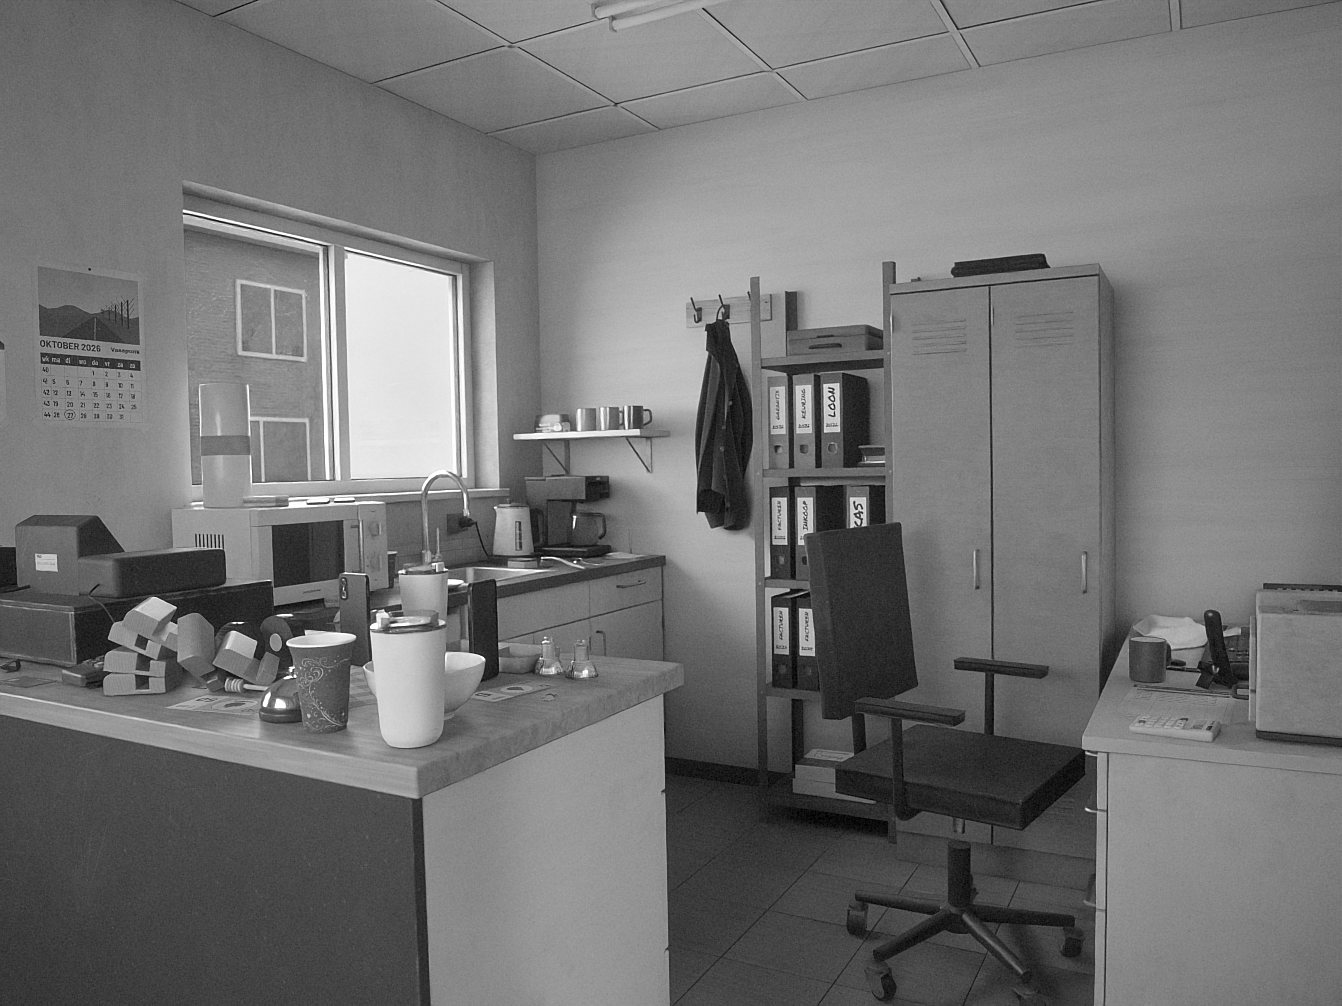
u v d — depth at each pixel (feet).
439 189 12.192
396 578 10.865
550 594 10.969
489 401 13.272
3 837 4.781
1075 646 9.255
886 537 8.803
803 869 10.074
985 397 9.546
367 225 11.148
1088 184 10.543
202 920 4.051
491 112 12.182
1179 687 7.230
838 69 11.048
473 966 3.742
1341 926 5.484
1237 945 5.744
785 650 11.279
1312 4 9.444
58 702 4.430
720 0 8.709
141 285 8.751
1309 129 9.547
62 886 4.547
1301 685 5.674
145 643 4.639
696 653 13.070
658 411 13.177
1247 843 5.700
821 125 11.928
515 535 12.279
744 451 12.546
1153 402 10.345
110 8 8.451
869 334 10.830
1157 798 5.924
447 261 12.936
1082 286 9.082
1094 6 9.519
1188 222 10.103
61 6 8.073
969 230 11.161
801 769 11.397
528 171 13.786
